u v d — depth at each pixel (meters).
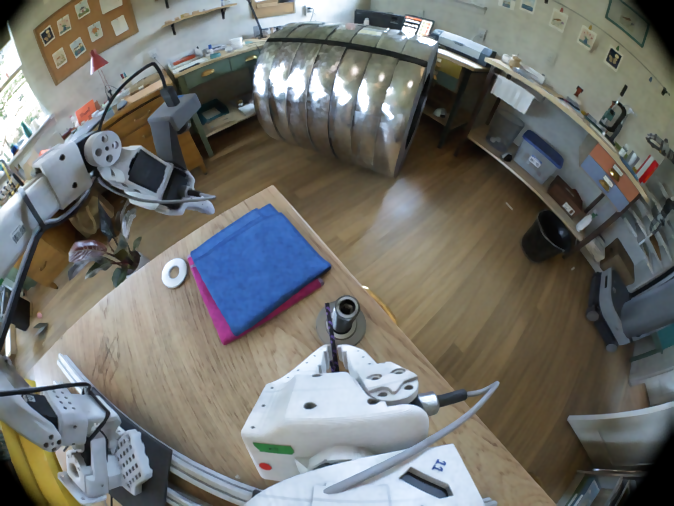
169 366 0.196
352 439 0.054
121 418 0.134
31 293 0.887
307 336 0.224
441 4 1.159
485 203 1.391
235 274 0.241
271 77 0.959
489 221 1.308
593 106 0.701
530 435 0.614
